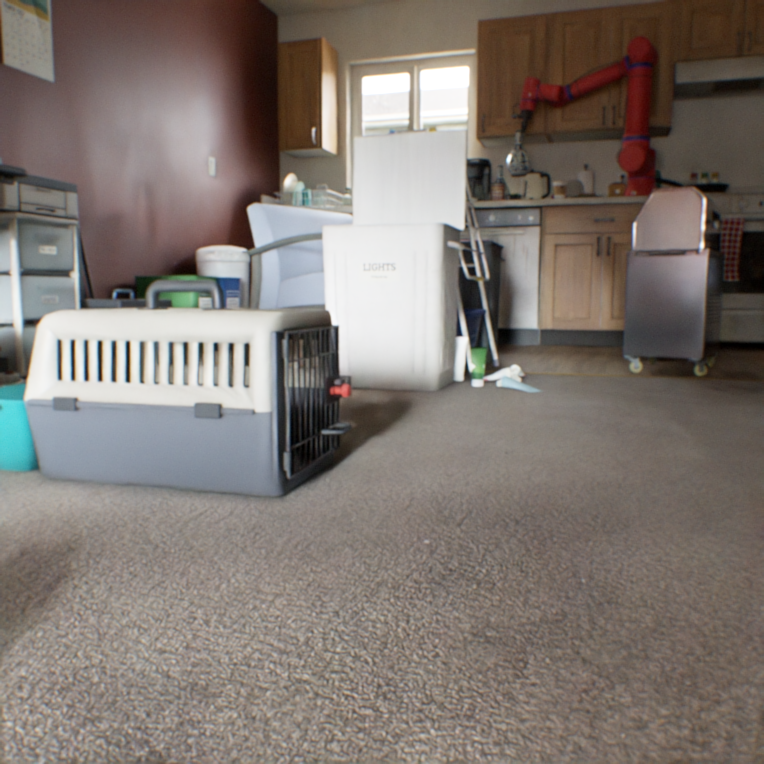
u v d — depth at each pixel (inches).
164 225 170.47
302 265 164.01
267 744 20.61
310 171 224.53
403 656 25.69
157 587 31.72
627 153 168.50
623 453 58.94
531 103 181.12
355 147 110.66
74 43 139.83
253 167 210.97
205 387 45.31
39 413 48.81
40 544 37.14
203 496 46.16
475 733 21.14
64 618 28.62
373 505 44.25
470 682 23.96
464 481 50.00
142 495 46.35
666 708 22.41
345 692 23.34
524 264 185.30
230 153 198.13
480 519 41.50
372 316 97.83
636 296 118.64
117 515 42.11
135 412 46.79
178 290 51.37
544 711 22.27
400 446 61.60
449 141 106.48
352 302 98.37
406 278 95.74
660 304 116.82
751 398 90.80
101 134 148.33
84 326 47.39
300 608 29.64
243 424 44.87
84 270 145.24
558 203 180.07
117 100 152.62
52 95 134.99
